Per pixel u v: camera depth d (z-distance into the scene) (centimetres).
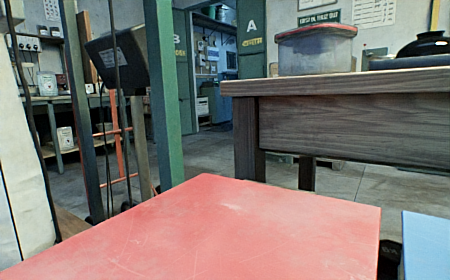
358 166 228.1
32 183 53.7
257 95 48.8
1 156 46.9
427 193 166.8
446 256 20.7
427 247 22.0
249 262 21.4
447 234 23.6
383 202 157.8
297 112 47.5
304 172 97.1
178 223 28.4
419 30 237.2
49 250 24.3
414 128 37.2
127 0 367.8
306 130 47.1
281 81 45.2
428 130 36.3
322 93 41.4
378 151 40.6
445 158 35.7
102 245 24.8
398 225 131.7
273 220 28.0
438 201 155.1
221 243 24.3
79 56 92.3
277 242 24.0
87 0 320.3
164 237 25.8
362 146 41.9
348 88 38.9
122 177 140.1
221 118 532.9
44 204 56.2
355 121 41.8
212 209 31.3
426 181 186.5
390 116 38.7
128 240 25.5
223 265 21.2
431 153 36.5
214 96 508.9
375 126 40.2
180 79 408.5
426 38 48.4
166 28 47.2
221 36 571.0
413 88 34.1
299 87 43.5
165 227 27.7
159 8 45.4
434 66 35.0
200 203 33.2
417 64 35.9
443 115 34.9
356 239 23.7
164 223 28.5
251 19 330.6
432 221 25.9
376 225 25.8
